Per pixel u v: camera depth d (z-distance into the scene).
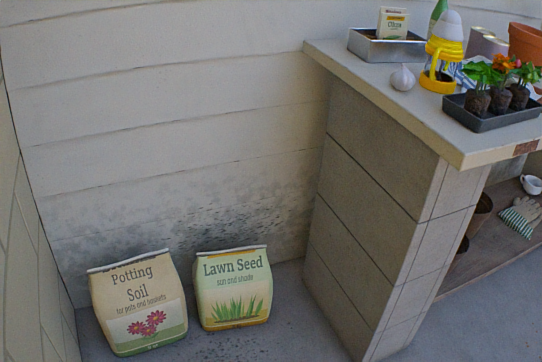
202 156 1.128
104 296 0.998
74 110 0.911
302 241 1.492
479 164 0.645
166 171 1.107
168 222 1.211
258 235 1.380
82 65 0.859
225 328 1.238
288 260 1.511
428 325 1.283
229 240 1.341
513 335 1.229
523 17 1.336
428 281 0.993
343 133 1.024
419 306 1.060
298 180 1.318
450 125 0.691
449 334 1.250
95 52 0.858
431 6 1.149
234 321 1.224
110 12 0.826
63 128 0.920
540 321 1.271
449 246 0.937
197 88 1.015
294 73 1.101
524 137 0.687
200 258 1.125
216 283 1.139
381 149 0.892
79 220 1.077
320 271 1.280
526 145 0.686
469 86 0.839
